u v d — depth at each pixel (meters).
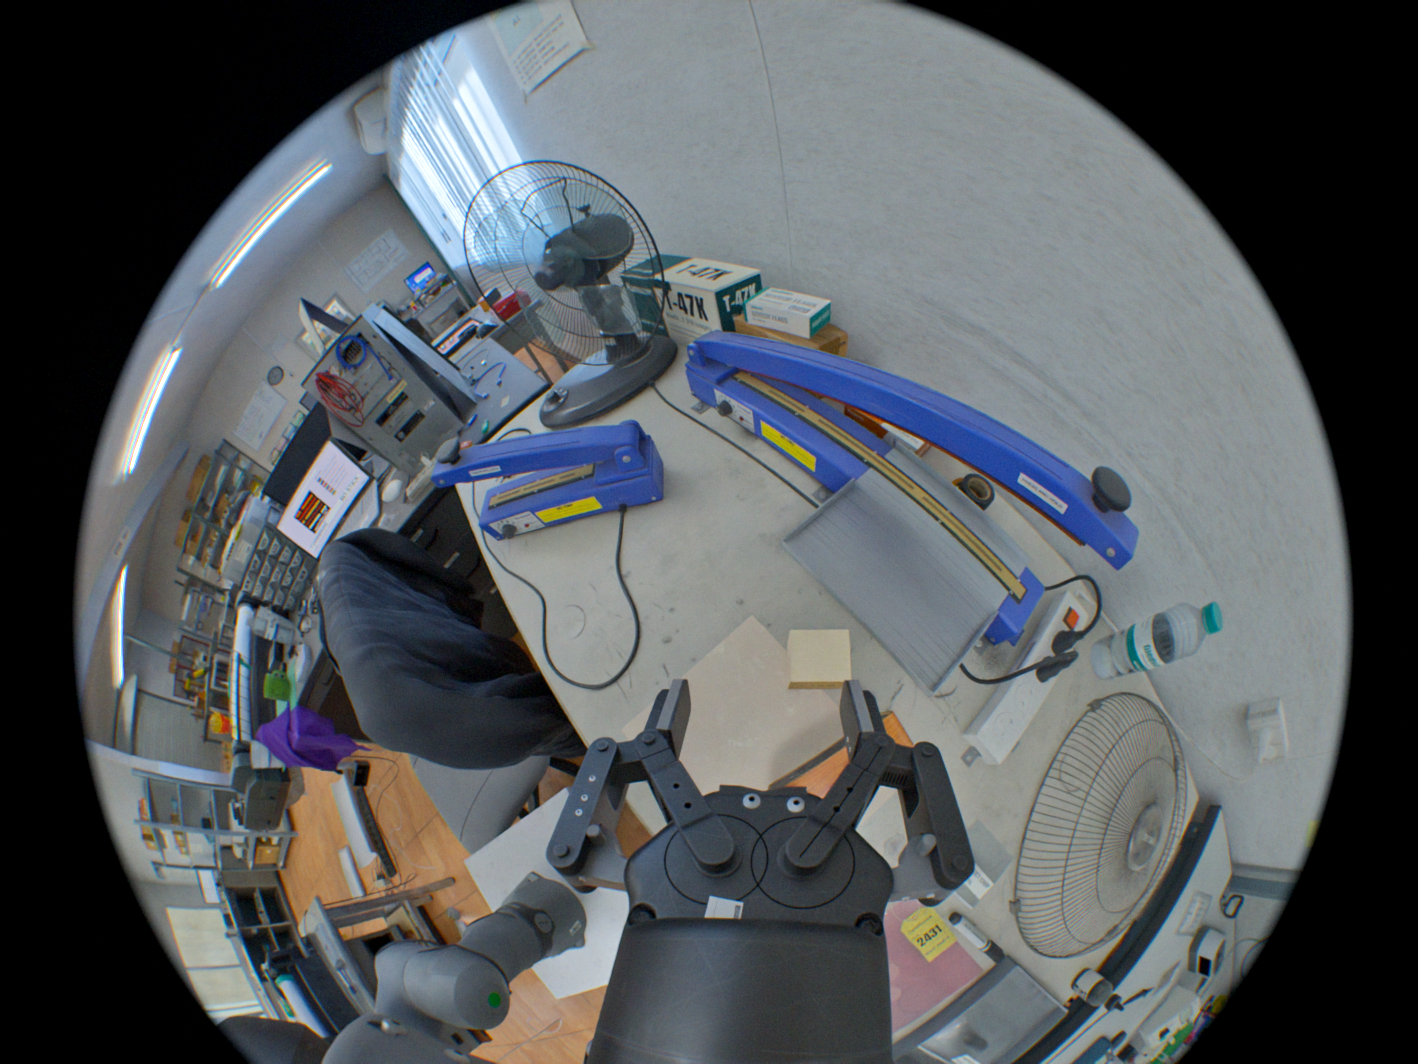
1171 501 0.178
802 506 0.478
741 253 0.471
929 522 0.368
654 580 0.485
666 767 0.121
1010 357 0.284
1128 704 0.295
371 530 0.535
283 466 0.539
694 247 0.524
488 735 0.443
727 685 0.426
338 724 0.903
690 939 0.056
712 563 0.477
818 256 0.378
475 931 0.326
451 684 0.471
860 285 0.377
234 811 0.416
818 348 0.426
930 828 0.092
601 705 0.448
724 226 0.427
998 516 0.420
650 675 0.448
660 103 0.175
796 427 0.441
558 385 0.625
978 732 0.325
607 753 0.134
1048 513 0.216
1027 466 0.208
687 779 0.116
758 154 0.240
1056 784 0.303
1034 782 0.313
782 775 0.384
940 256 0.244
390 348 0.434
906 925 0.296
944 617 0.336
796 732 0.396
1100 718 0.307
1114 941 0.165
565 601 0.503
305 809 1.410
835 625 0.424
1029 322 0.223
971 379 0.364
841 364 0.322
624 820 1.099
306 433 0.553
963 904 0.288
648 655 0.456
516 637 1.382
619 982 0.053
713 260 0.531
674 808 0.105
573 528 0.539
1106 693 0.313
